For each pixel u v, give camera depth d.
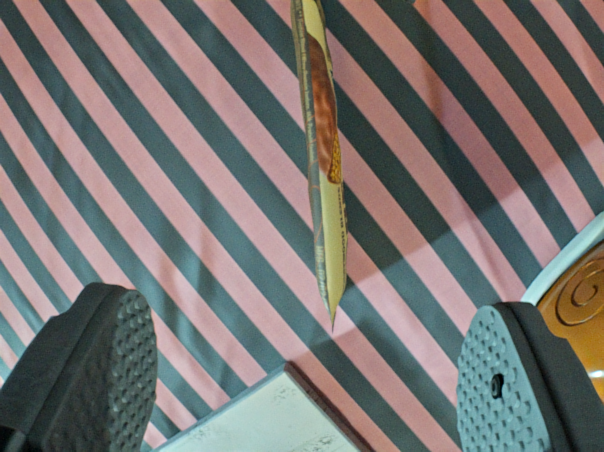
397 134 0.268
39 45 0.277
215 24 0.267
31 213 0.295
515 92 0.259
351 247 0.280
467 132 0.265
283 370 0.280
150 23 0.270
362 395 0.293
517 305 0.091
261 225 0.282
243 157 0.277
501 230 0.271
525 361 0.077
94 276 0.297
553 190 0.265
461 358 0.110
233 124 0.275
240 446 0.289
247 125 0.274
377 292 0.283
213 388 0.301
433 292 0.280
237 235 0.284
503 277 0.275
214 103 0.274
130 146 0.282
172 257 0.290
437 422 0.292
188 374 0.301
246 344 0.294
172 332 0.298
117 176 0.285
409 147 0.269
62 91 0.280
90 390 0.074
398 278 0.280
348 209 0.277
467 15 0.254
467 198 0.270
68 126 0.283
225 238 0.285
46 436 0.059
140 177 0.284
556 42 0.251
